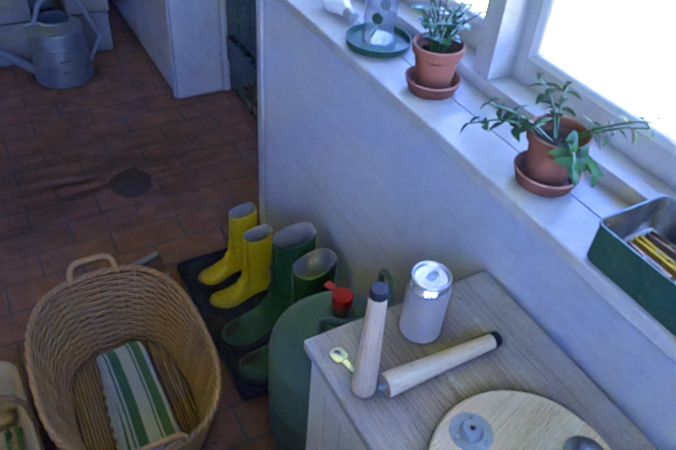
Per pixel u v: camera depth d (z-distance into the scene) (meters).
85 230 2.177
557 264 1.001
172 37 2.656
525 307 1.101
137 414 1.635
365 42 1.228
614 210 0.911
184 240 2.175
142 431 1.601
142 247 2.135
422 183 1.279
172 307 1.736
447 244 1.261
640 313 0.768
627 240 0.860
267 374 1.751
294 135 1.793
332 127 1.567
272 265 1.752
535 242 1.032
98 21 3.025
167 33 2.658
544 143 0.870
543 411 0.901
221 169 2.484
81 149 2.516
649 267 0.741
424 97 1.102
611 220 0.810
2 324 1.859
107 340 1.806
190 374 1.710
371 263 1.586
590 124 1.012
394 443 0.872
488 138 1.029
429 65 1.068
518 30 1.078
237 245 1.978
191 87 2.843
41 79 2.827
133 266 1.738
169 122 2.701
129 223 2.218
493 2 1.050
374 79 1.155
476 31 1.185
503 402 0.907
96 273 1.710
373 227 1.522
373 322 0.809
